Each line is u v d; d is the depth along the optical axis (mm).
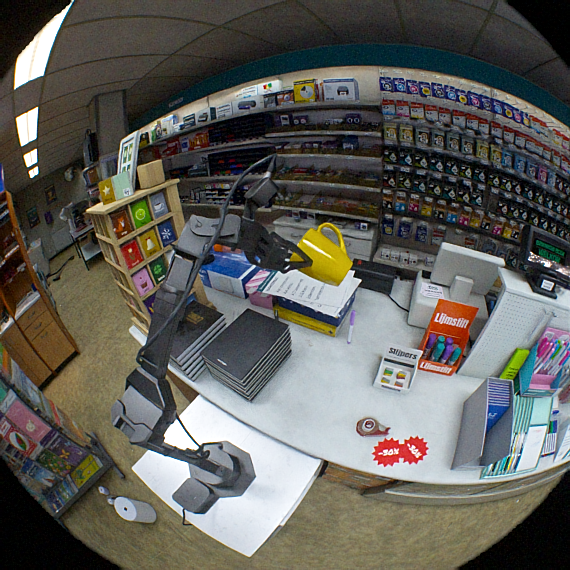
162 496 349
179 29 769
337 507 787
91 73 759
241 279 898
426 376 564
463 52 816
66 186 4441
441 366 542
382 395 544
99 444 938
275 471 482
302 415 525
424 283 749
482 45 532
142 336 777
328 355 690
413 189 1650
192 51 1232
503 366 429
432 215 1839
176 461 479
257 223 377
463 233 1737
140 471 408
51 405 579
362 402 537
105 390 1462
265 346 580
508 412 279
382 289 906
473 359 484
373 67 1359
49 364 1330
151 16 466
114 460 896
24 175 1952
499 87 651
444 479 275
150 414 247
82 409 1201
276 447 554
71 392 1314
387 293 885
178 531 531
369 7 637
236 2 604
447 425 409
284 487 433
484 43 487
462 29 477
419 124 1478
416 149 1584
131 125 2599
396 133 1474
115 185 504
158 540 390
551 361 273
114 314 2404
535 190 963
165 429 252
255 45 1393
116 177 492
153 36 725
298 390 593
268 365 591
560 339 264
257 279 899
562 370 247
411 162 1540
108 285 2998
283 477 463
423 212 1697
